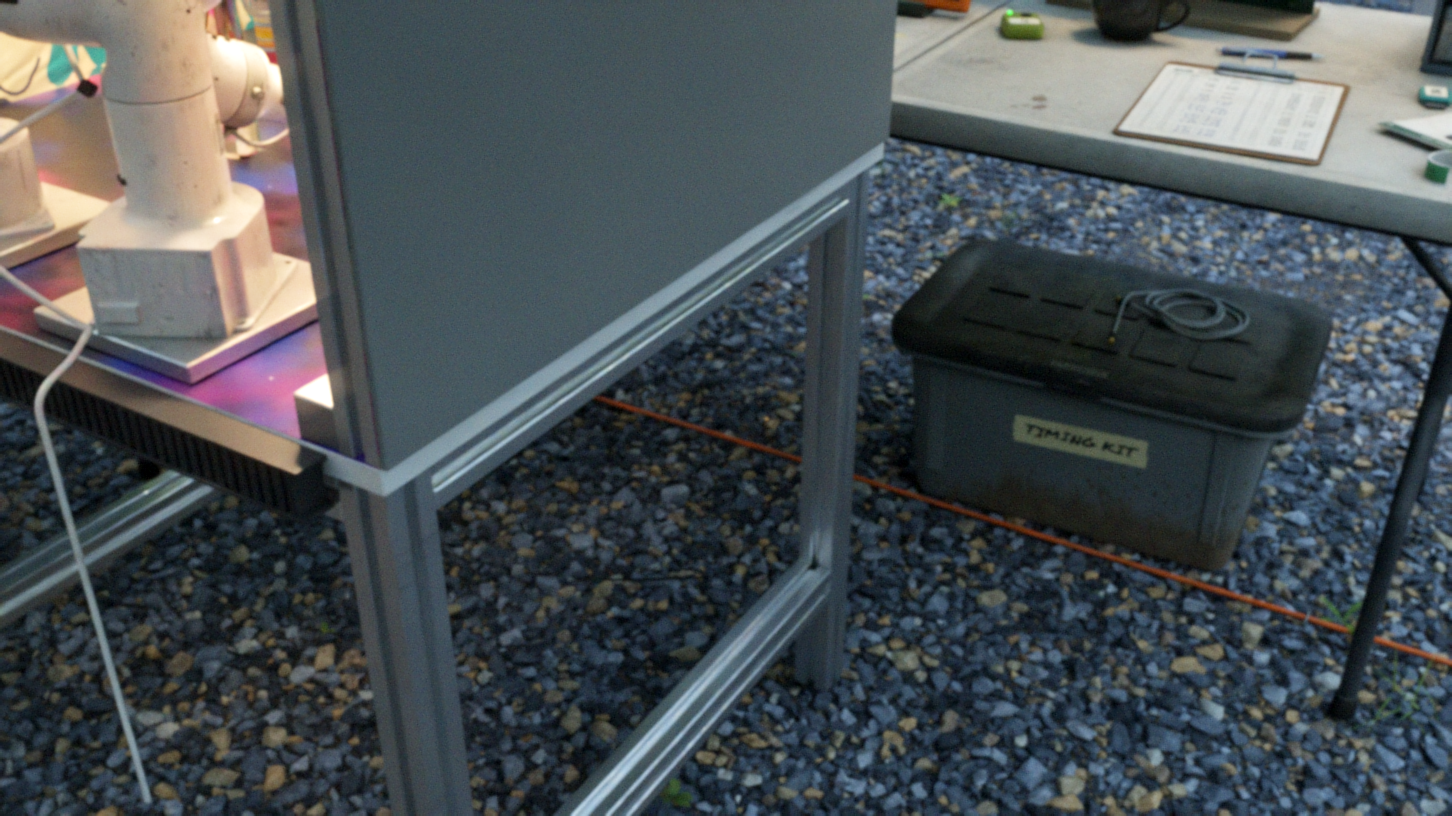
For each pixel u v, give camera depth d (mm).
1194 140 1601
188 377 1072
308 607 2072
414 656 1083
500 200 1000
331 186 876
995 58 1890
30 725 1850
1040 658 1979
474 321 1011
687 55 1158
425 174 926
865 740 1842
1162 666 1965
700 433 2488
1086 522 2201
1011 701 1909
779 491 2335
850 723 1867
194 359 1075
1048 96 1754
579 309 1121
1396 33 2004
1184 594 2105
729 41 1209
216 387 1073
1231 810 1740
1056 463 2168
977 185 3521
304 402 991
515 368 1069
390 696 1120
